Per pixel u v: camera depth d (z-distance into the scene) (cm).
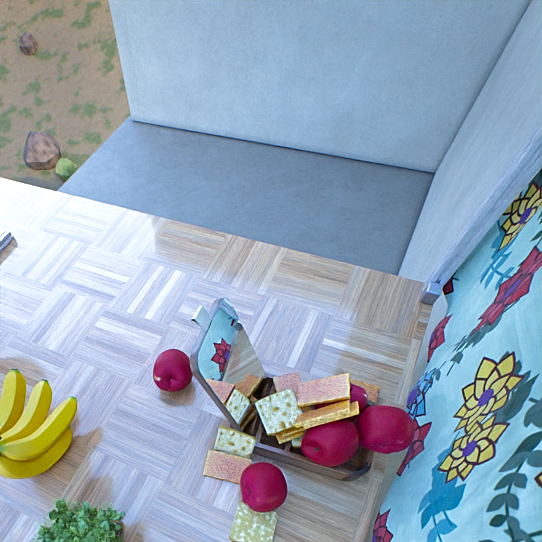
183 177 222.9
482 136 119.0
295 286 68.5
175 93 228.0
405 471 48.3
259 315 66.3
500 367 36.8
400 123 189.4
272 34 182.6
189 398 60.2
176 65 214.3
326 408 46.0
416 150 196.1
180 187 218.8
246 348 48.2
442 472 37.8
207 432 57.2
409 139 193.4
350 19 165.7
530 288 35.0
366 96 186.4
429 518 35.8
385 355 60.0
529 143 43.2
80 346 67.3
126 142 246.1
